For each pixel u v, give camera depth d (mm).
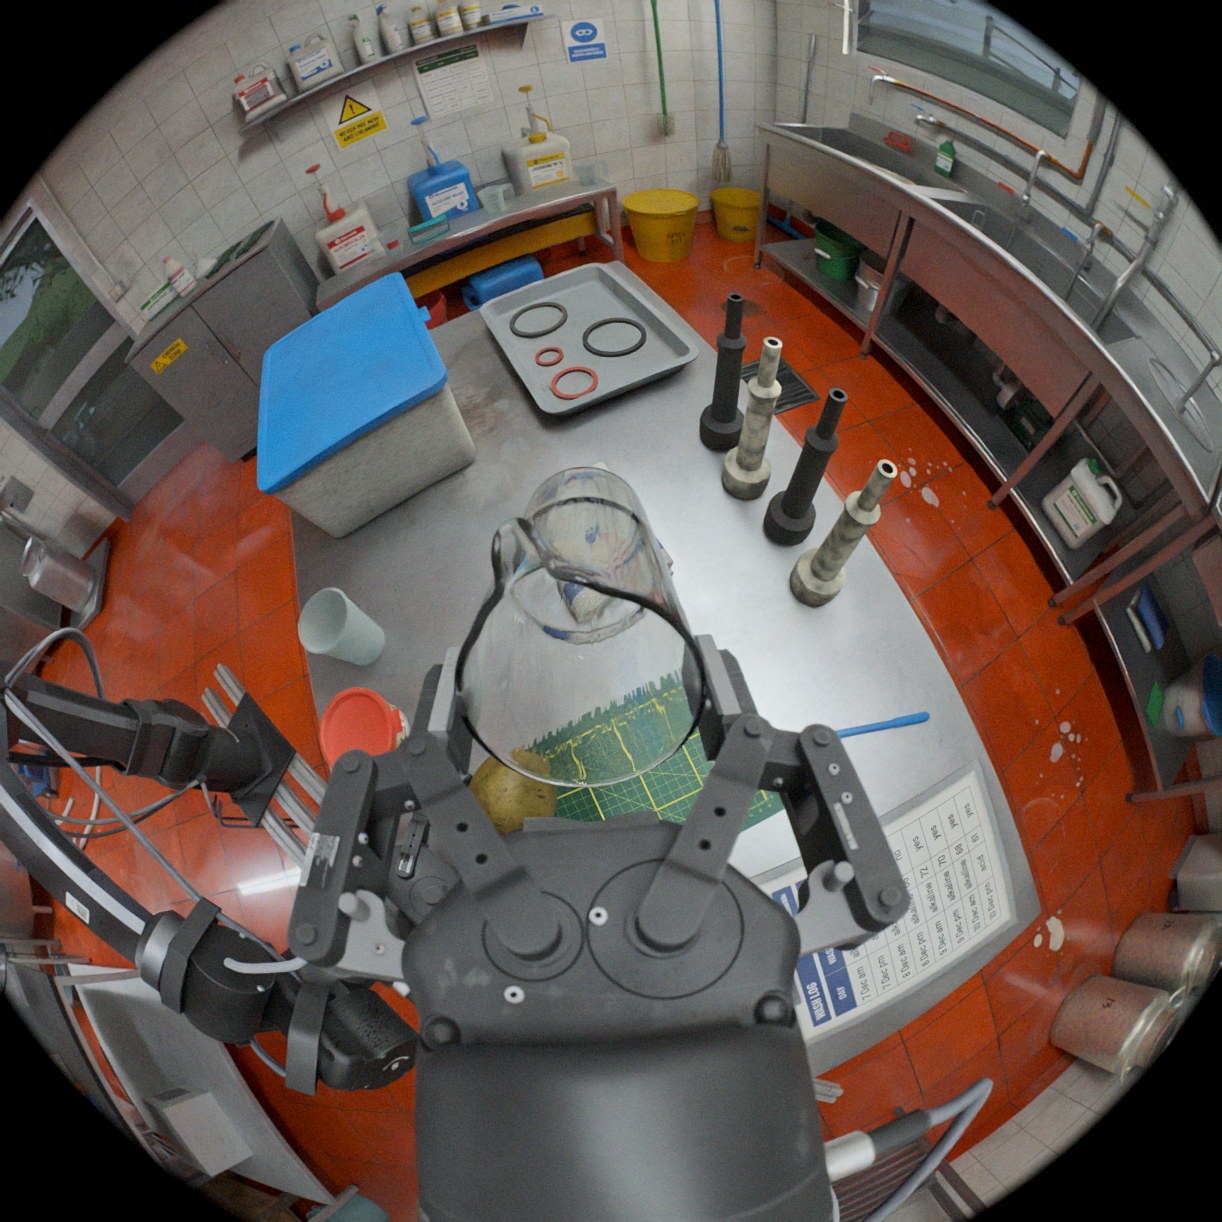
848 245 1489
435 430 523
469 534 570
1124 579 847
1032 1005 718
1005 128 588
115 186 552
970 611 1283
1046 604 1241
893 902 76
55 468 1362
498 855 88
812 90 1216
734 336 419
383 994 1061
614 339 667
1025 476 1257
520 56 1031
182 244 1071
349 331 539
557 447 602
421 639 528
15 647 1397
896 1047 812
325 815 97
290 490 471
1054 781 1027
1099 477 953
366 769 109
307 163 1123
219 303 1178
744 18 919
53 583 1470
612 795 443
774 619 489
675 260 2081
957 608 1294
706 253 2098
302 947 68
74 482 1539
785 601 495
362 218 1319
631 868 92
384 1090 901
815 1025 322
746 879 89
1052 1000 693
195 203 946
